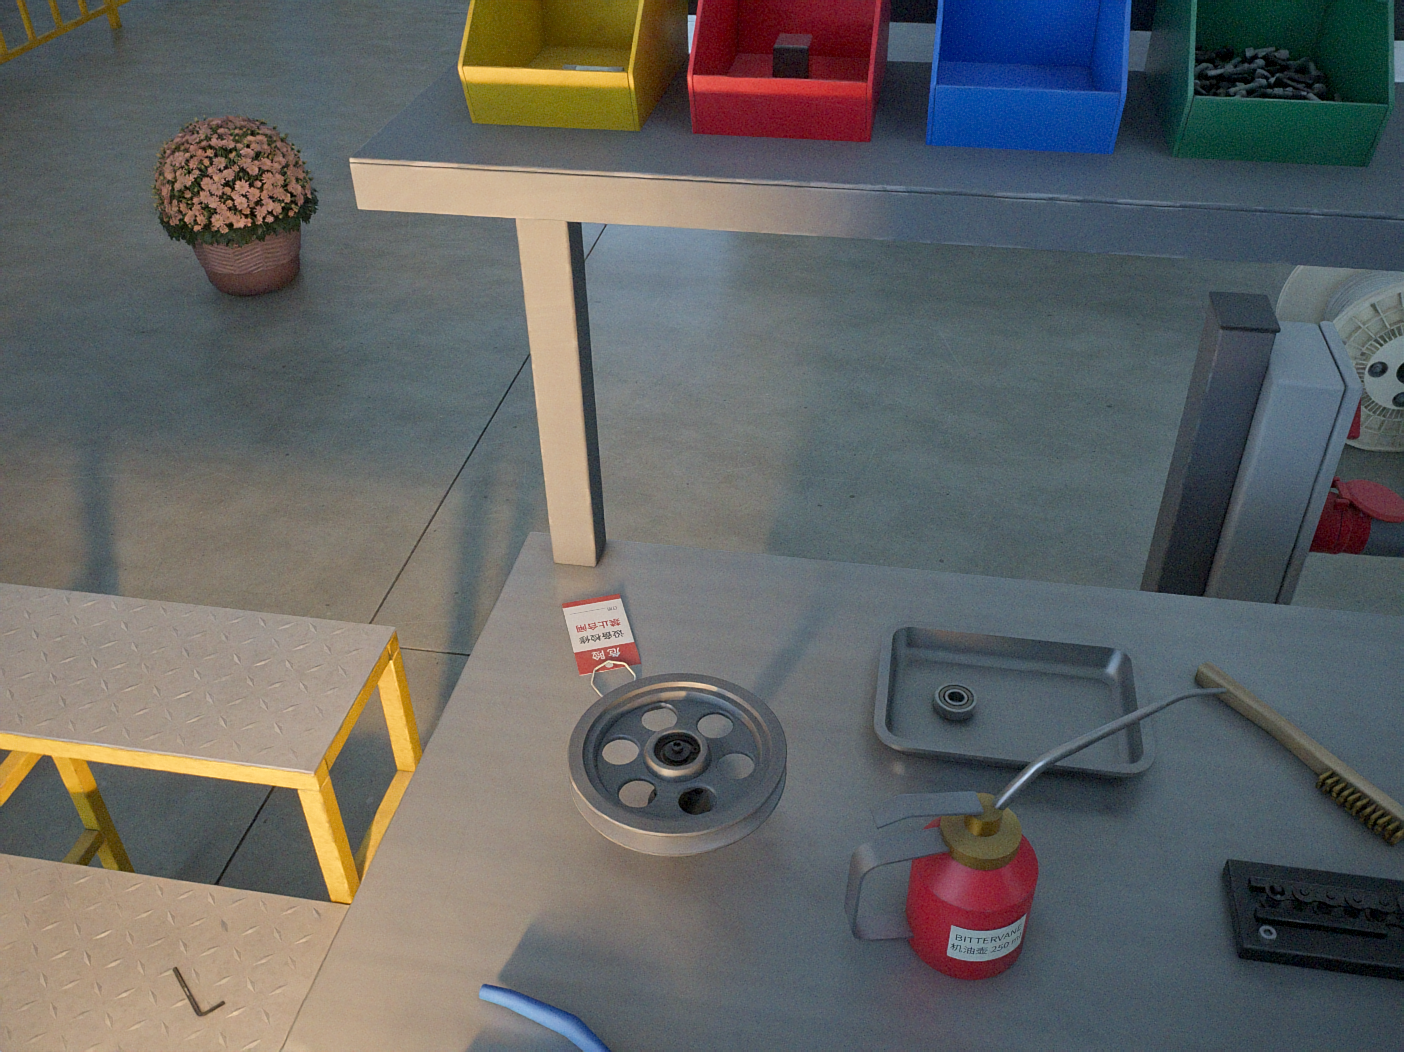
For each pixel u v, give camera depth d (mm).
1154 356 3068
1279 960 787
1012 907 746
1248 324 1373
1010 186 646
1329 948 783
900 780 917
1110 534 2499
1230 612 1061
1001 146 687
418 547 2496
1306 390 1365
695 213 675
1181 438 1523
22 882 1368
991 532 2510
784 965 795
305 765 1231
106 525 2569
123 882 1366
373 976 793
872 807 737
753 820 834
